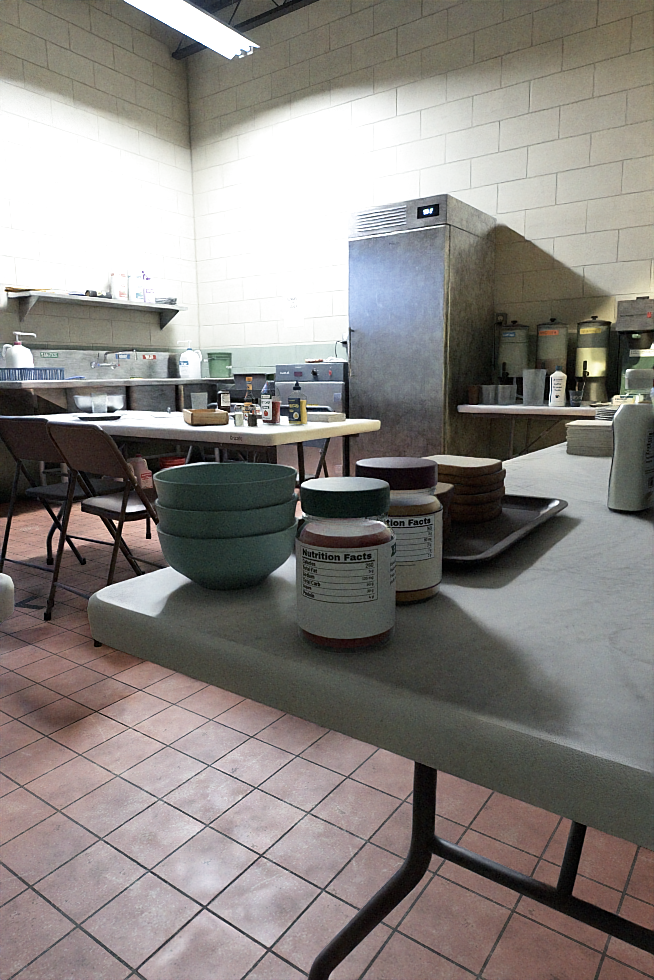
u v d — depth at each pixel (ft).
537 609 1.772
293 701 1.453
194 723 5.764
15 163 15.561
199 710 5.988
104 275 17.810
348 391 14.899
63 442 7.962
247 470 2.203
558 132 13.751
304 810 4.596
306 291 18.137
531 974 3.324
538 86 13.847
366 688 1.348
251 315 19.432
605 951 3.451
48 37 15.943
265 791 4.811
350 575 1.456
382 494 1.487
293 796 4.750
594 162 13.435
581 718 1.212
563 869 2.202
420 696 1.301
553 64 13.613
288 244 18.259
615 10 12.819
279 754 5.279
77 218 17.003
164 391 17.030
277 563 1.931
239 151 18.785
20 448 9.260
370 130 16.276
